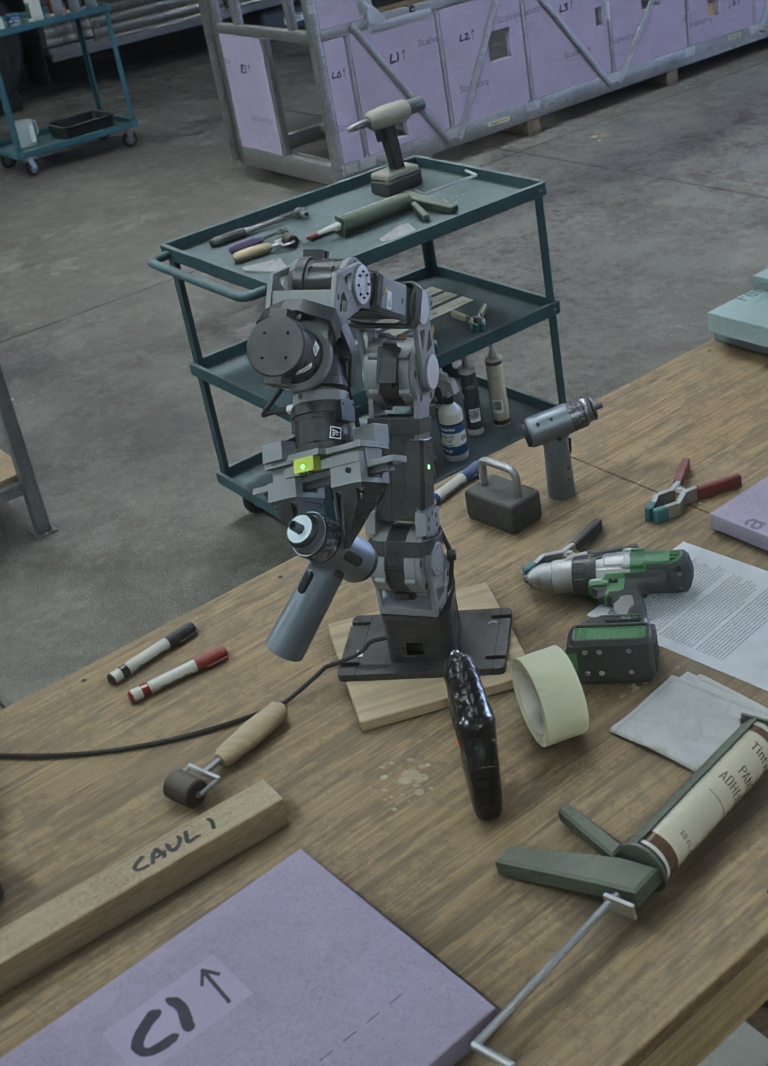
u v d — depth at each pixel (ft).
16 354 17.808
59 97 33.178
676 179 20.823
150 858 4.680
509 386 13.695
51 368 17.200
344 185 12.938
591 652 5.334
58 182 25.677
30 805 5.200
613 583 5.792
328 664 5.590
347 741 5.293
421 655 5.548
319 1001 4.092
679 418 7.362
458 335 12.399
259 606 6.238
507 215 20.329
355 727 5.364
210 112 29.420
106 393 16.242
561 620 5.828
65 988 4.372
